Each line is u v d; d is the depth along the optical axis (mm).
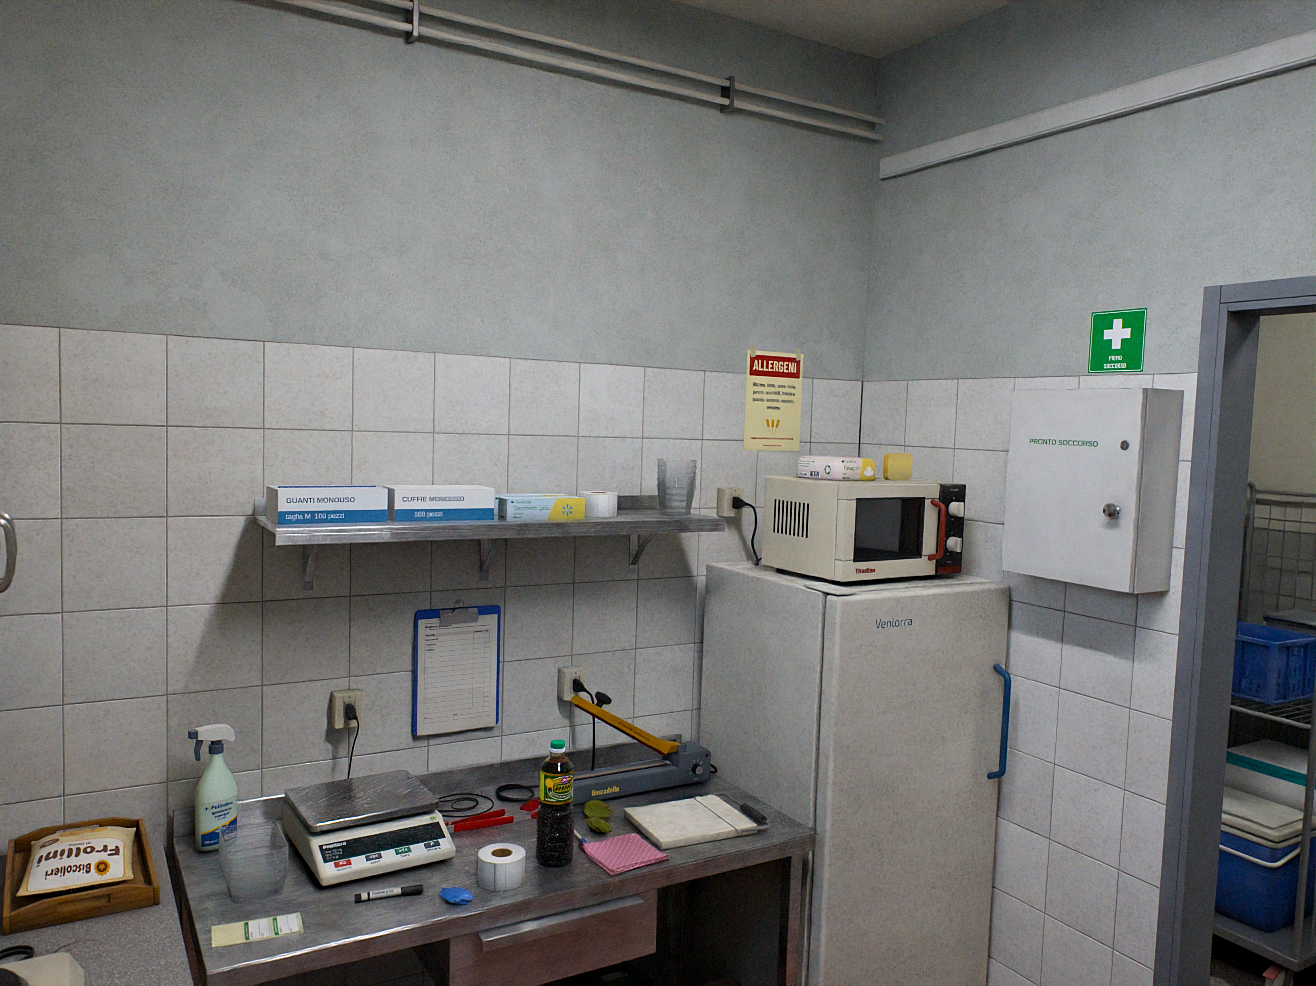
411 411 2472
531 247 2597
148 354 2169
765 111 2876
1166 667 2325
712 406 2922
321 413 2363
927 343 2962
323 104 2310
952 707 2599
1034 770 2645
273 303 2290
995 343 2745
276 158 2268
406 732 2531
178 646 2247
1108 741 2456
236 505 2284
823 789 2427
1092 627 2492
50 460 2093
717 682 2820
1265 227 2125
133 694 2208
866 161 3141
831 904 2438
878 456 3145
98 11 2072
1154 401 2229
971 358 2818
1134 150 2384
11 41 2001
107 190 2106
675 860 2221
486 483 2586
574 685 2700
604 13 2648
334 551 2404
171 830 2270
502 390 2589
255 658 2332
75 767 2162
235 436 2272
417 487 2342
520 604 2662
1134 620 2394
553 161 2609
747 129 2906
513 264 2576
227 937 1832
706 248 2867
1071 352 2538
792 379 3060
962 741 2629
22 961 1578
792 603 2525
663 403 2837
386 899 1997
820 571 2559
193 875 2071
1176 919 2302
